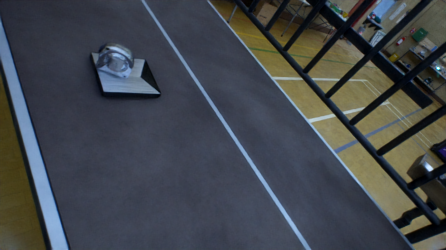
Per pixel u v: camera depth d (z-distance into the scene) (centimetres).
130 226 46.6
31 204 107.7
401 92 764.6
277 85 121.8
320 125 310.6
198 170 63.3
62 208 42.9
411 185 91.3
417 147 470.4
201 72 93.8
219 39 121.5
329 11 106.4
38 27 66.3
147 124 64.3
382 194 278.7
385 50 1195.0
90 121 56.4
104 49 61.3
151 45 88.2
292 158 88.5
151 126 64.6
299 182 81.7
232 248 54.4
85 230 42.5
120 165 53.3
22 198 107.4
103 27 80.6
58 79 59.1
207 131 74.5
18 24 63.5
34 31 64.7
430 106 888.8
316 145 103.6
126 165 54.0
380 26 863.2
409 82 90.3
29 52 59.8
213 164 67.3
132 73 70.7
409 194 91.9
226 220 58.2
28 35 62.9
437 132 657.6
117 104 63.5
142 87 69.1
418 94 89.0
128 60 63.8
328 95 108.3
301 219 71.2
